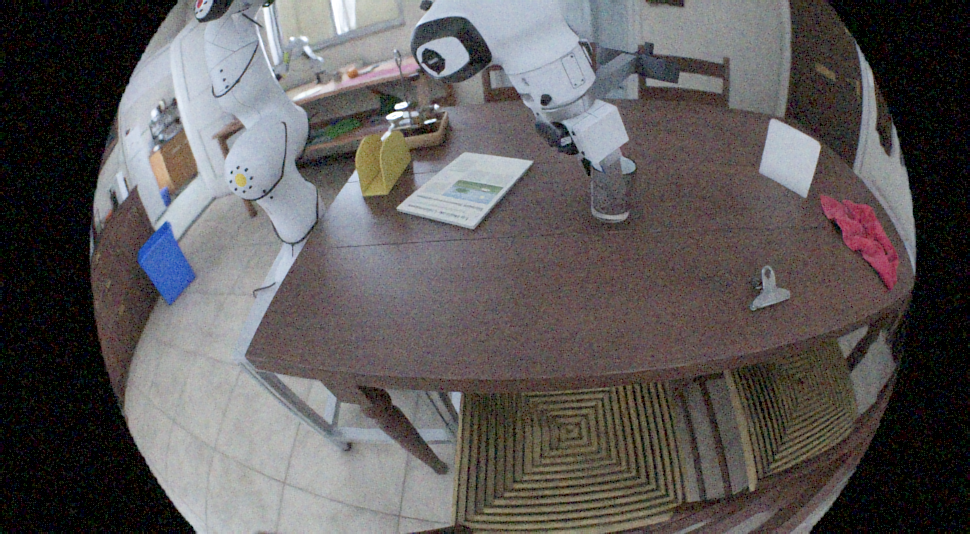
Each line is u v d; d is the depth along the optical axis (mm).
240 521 632
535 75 308
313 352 354
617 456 498
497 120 828
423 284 423
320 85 1865
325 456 914
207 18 229
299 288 438
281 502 753
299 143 527
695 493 717
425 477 873
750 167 581
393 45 2075
